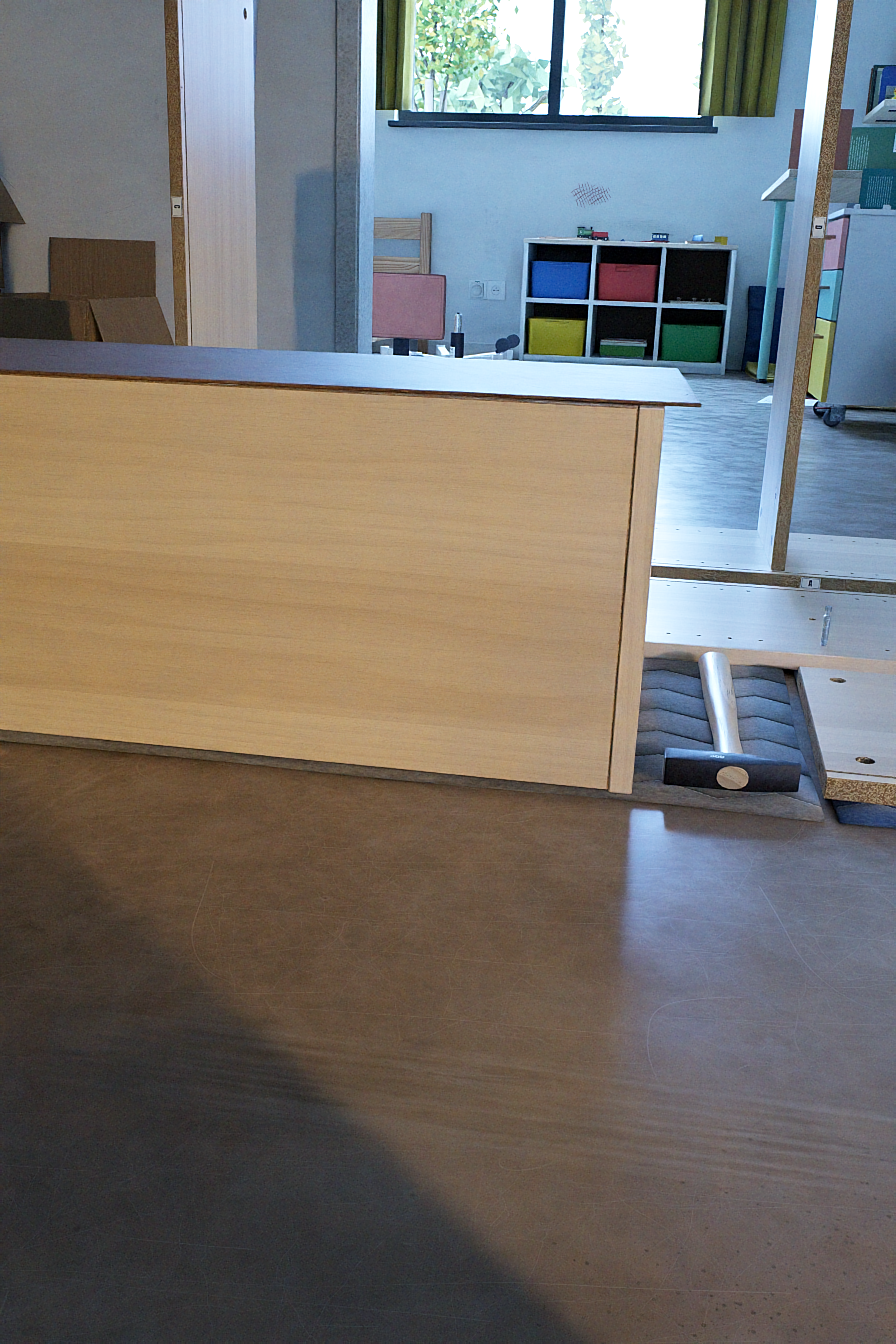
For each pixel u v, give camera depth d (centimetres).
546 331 529.6
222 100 166.9
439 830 87.8
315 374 97.6
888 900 80.3
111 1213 51.5
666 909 78.0
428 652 92.9
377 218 551.7
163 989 67.5
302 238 305.7
